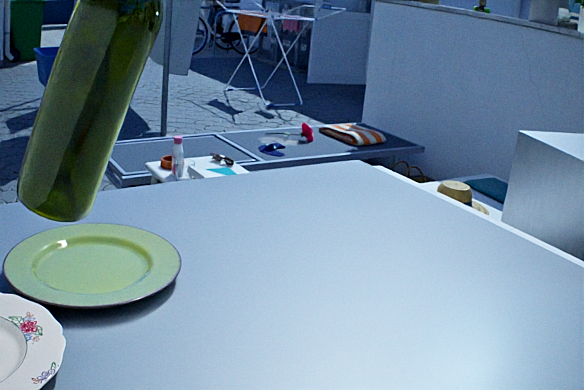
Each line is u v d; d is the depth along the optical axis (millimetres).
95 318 739
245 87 6907
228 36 9489
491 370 696
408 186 1357
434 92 3735
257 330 754
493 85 3318
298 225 1090
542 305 861
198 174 2093
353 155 3377
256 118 5445
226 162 2662
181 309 784
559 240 1864
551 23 2977
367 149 3489
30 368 595
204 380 646
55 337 652
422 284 907
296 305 822
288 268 926
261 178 1321
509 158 3289
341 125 3790
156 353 684
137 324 738
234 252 963
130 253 903
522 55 3106
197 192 1206
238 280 876
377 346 738
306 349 722
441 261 991
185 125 5009
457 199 2591
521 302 868
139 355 676
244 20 6239
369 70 4247
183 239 991
